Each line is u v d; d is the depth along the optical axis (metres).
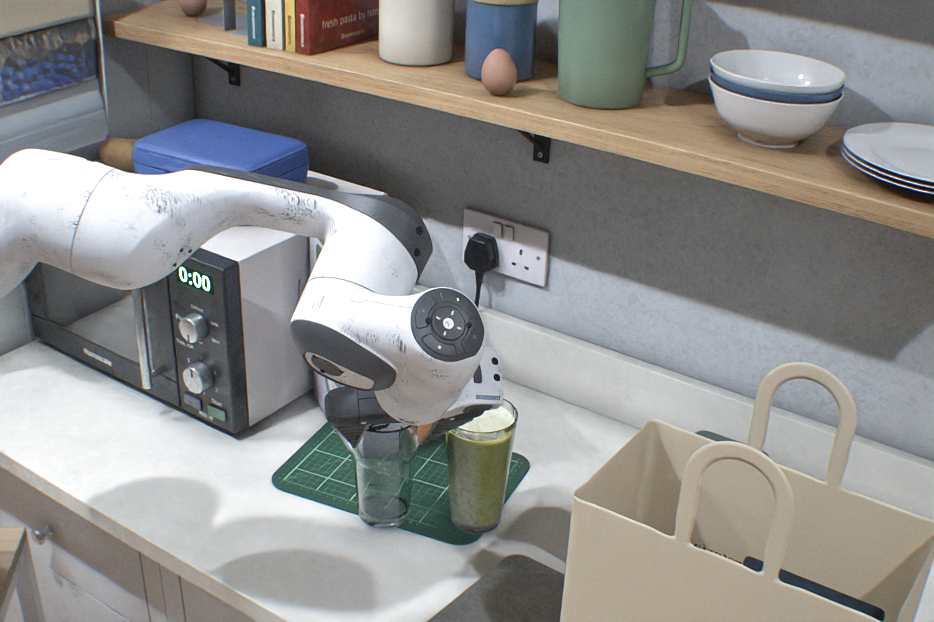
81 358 1.743
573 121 1.297
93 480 1.493
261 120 1.895
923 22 1.228
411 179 1.754
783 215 1.421
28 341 1.819
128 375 1.681
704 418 1.580
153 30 1.640
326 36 1.530
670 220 1.520
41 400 1.663
